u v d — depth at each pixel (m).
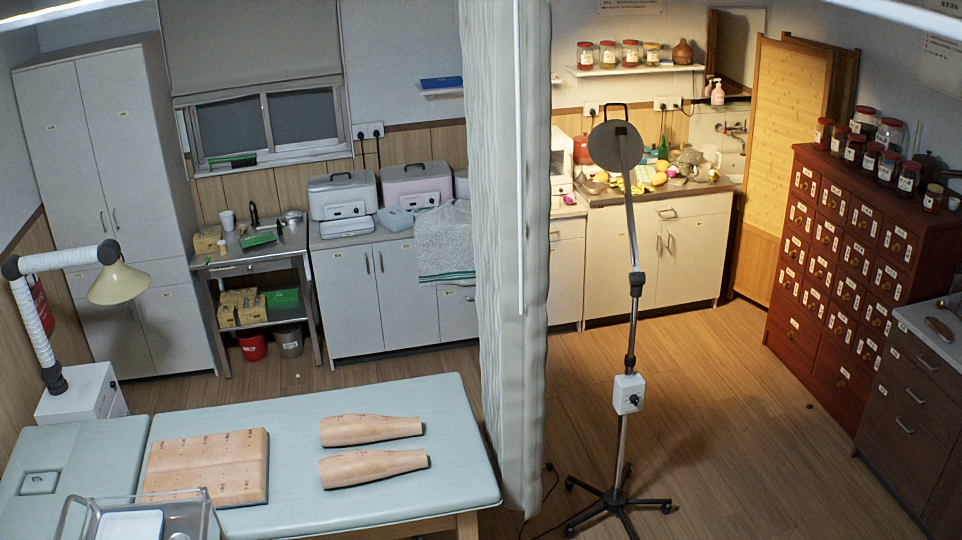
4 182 2.727
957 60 2.625
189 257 3.542
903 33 2.939
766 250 3.978
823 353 3.321
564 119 4.055
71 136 3.030
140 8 3.240
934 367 2.422
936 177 2.743
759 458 3.101
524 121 1.827
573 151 3.949
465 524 2.287
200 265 3.439
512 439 2.357
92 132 3.050
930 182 2.756
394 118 3.839
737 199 4.292
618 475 2.736
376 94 3.753
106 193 3.203
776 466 3.043
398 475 2.310
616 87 4.033
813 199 3.254
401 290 3.711
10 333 2.634
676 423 3.366
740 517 2.796
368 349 3.837
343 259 3.554
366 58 3.649
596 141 2.533
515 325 2.135
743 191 3.996
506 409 2.303
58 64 2.859
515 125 1.831
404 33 3.631
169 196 3.292
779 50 3.477
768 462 3.071
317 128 3.849
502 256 2.024
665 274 4.043
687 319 4.182
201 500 1.950
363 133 3.805
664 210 3.797
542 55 1.729
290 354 3.970
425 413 2.595
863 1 0.558
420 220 3.633
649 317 4.223
